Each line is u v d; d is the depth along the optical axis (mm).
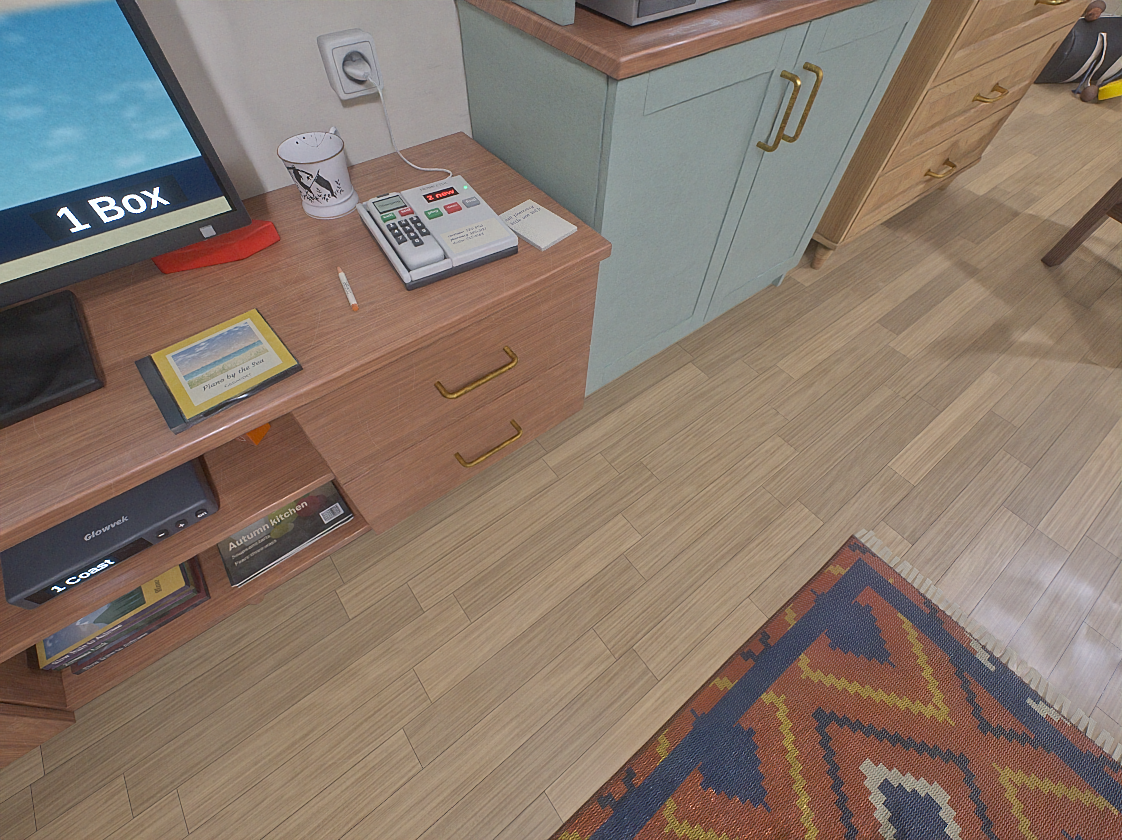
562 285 745
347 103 796
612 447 1141
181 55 643
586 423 1178
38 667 710
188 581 771
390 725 816
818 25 774
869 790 777
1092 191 1847
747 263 1206
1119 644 916
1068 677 882
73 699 724
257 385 557
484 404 828
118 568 657
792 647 896
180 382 550
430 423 770
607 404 1213
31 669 697
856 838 743
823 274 1525
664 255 949
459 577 959
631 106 650
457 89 889
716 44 656
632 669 873
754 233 1122
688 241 969
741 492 1081
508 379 822
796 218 1209
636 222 827
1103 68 2344
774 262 1306
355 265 690
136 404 544
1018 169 1930
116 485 496
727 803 763
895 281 1514
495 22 734
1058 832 752
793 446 1154
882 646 900
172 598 764
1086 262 1592
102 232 526
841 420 1201
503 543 1001
